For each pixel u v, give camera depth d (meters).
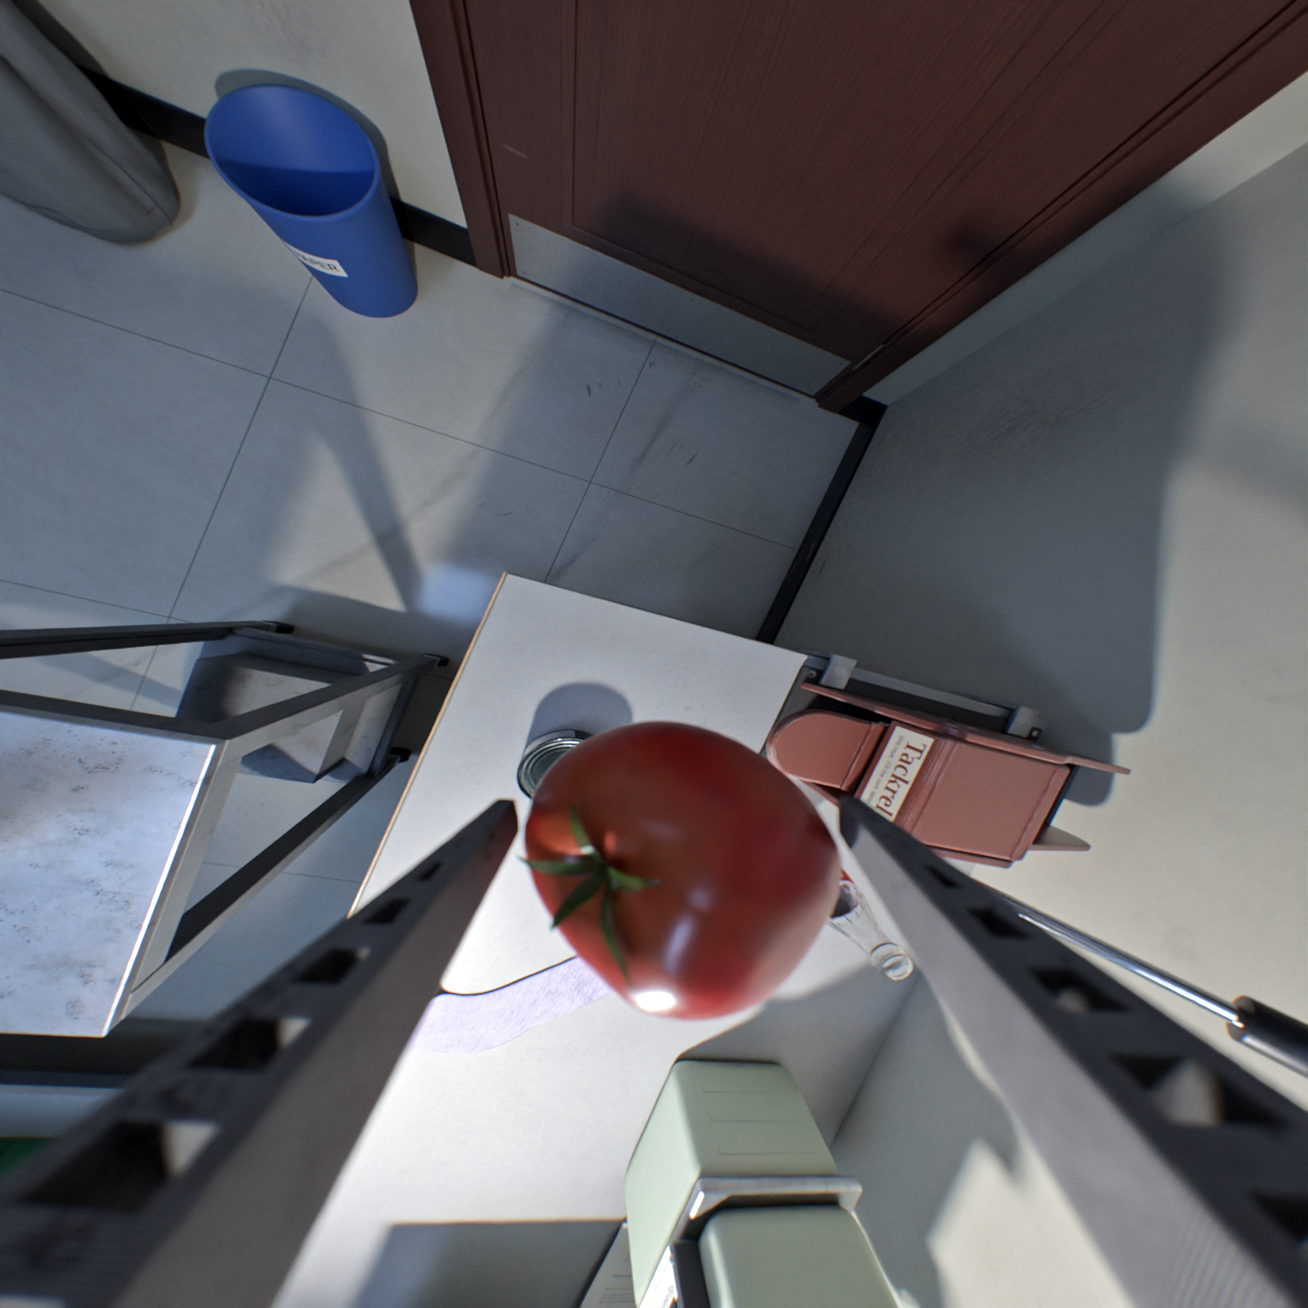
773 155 0.648
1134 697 0.432
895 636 0.769
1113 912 0.383
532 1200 0.451
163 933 0.423
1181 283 0.565
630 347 1.114
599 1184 0.462
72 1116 0.927
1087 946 0.238
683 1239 0.346
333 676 0.848
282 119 0.742
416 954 0.053
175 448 0.977
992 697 0.563
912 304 0.836
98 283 0.919
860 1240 0.344
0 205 0.877
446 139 0.745
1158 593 0.449
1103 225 0.630
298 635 1.066
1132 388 0.565
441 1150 0.426
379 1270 0.431
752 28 0.523
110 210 0.834
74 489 0.955
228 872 1.106
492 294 1.046
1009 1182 0.372
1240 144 0.515
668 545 1.194
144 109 0.844
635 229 0.828
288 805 1.110
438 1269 0.442
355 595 1.076
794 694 0.421
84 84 0.725
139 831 0.379
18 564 0.955
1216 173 0.545
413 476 1.066
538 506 1.124
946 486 0.811
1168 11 0.438
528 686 0.385
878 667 0.775
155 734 0.374
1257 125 0.497
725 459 1.191
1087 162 0.567
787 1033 0.480
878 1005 0.497
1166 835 0.373
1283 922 0.305
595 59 0.595
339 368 1.011
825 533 1.161
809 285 0.849
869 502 1.033
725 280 0.894
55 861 0.371
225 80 0.756
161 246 0.929
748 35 0.530
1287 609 0.364
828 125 0.596
